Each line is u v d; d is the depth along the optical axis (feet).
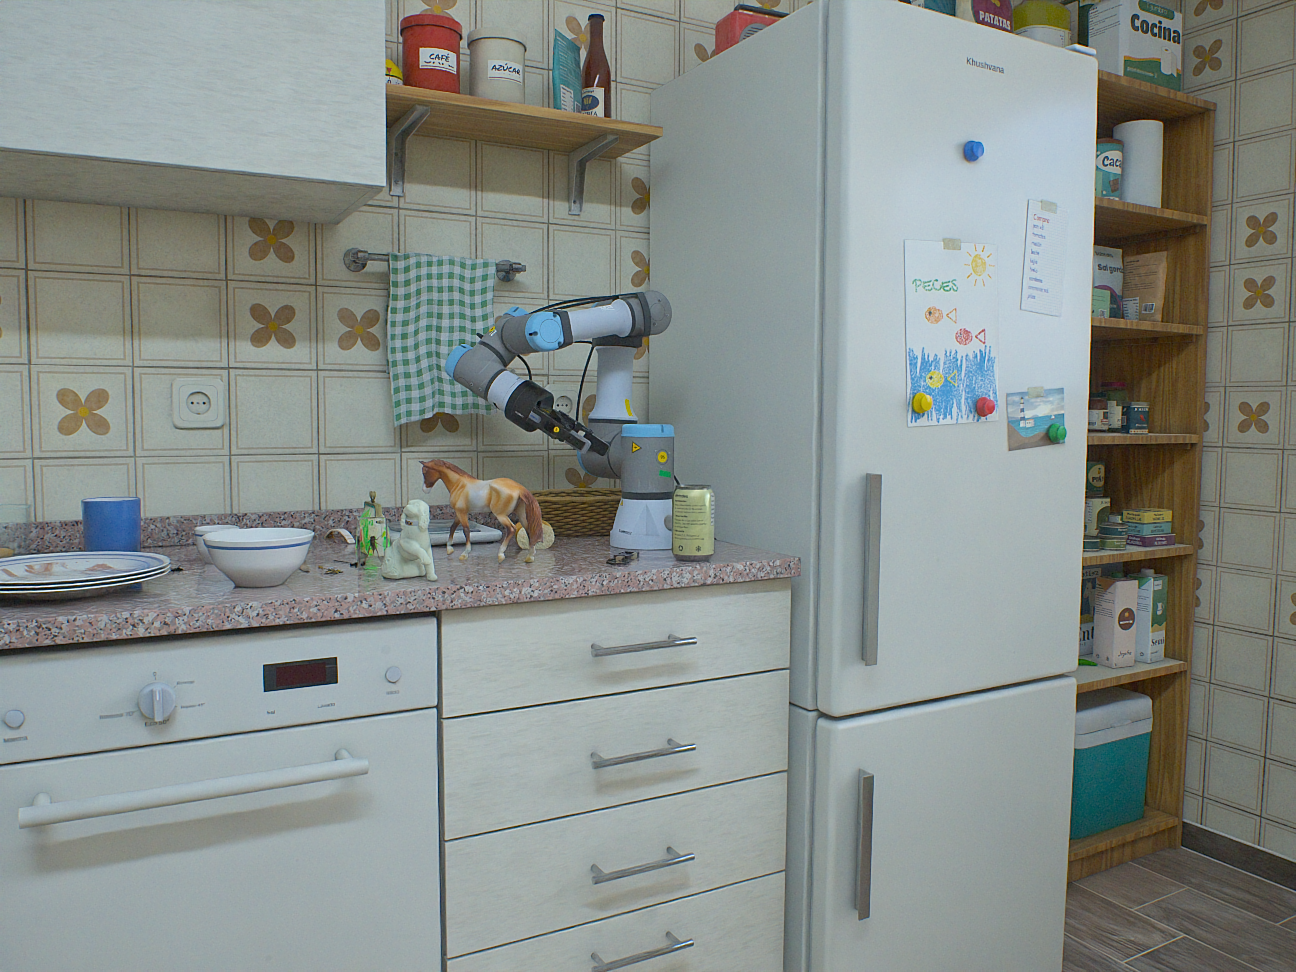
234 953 3.997
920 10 5.124
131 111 4.292
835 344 5.062
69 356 5.207
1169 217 7.718
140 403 5.389
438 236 6.127
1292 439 7.564
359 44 4.741
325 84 4.679
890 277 5.140
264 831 4.025
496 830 4.545
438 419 6.209
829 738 5.204
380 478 6.058
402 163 5.961
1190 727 8.367
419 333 5.874
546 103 6.407
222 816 3.942
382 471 6.061
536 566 4.825
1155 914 7.283
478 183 6.226
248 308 5.625
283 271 5.702
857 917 5.344
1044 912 6.111
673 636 4.853
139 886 3.807
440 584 4.308
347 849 4.197
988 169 5.431
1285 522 7.630
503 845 4.539
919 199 5.202
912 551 5.347
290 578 4.433
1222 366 8.031
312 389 5.827
